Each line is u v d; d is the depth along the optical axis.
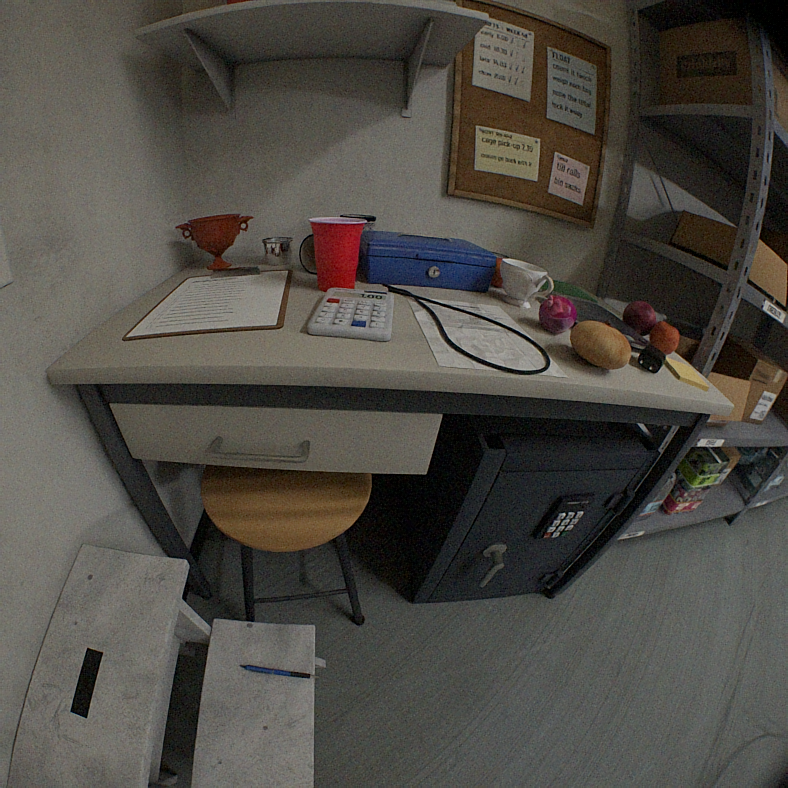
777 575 0.551
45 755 0.170
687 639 0.561
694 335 0.807
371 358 0.355
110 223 0.459
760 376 0.487
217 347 0.376
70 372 0.354
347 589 0.696
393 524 1.050
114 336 0.420
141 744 0.219
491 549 0.627
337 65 0.507
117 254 0.501
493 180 0.649
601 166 0.553
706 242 0.387
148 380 0.358
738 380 0.473
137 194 0.514
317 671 0.691
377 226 0.767
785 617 0.391
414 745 0.533
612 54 0.332
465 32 0.307
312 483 0.585
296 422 0.428
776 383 0.478
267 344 0.380
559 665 0.635
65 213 0.347
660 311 0.787
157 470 0.723
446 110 0.560
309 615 0.812
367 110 0.580
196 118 0.587
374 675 0.681
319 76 0.527
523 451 0.474
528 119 0.528
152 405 0.422
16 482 0.320
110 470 0.543
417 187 0.695
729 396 0.490
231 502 0.548
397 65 0.497
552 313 0.425
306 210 0.750
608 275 0.718
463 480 0.553
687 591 0.692
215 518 0.520
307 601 0.845
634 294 0.774
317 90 0.552
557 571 0.725
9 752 0.169
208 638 0.555
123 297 0.545
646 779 0.284
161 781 0.357
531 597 0.813
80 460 0.459
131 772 0.190
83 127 0.312
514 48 0.406
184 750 0.498
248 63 0.497
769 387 0.495
